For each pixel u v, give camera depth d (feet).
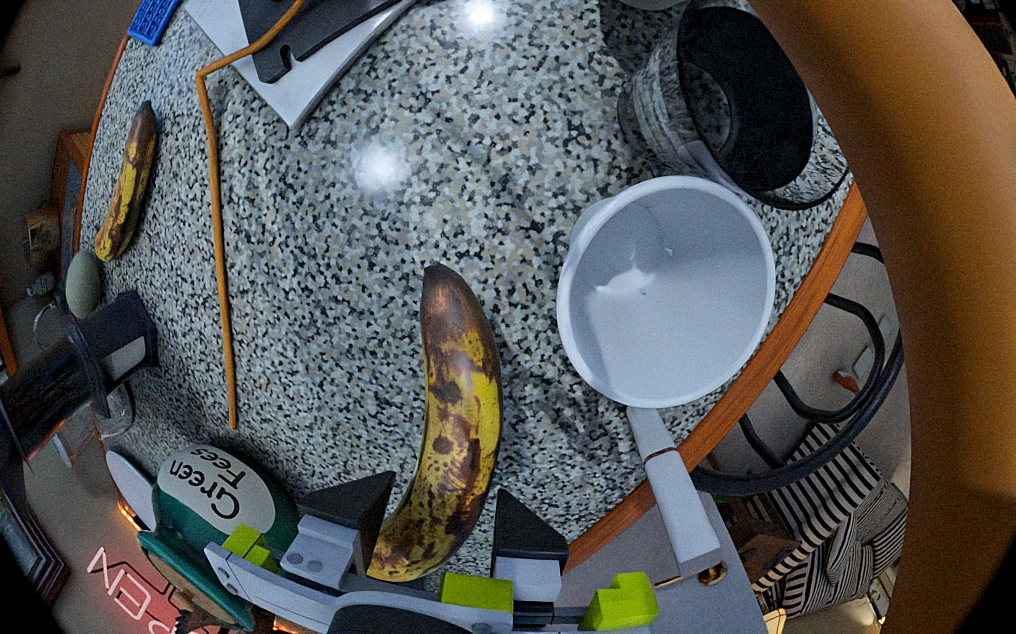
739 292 0.506
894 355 1.090
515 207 0.741
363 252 0.772
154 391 0.932
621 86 0.666
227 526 0.653
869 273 4.214
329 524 0.382
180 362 0.881
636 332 0.641
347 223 0.755
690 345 0.562
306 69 0.625
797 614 2.964
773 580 3.616
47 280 1.694
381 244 0.766
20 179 0.918
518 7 0.623
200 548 0.573
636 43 0.637
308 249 0.771
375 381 0.858
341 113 0.688
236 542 0.326
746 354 0.464
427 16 0.629
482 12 0.627
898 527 4.119
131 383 0.937
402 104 0.685
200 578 0.486
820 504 3.746
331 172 0.724
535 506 0.967
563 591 2.311
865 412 1.155
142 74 0.612
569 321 0.456
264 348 0.847
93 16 0.957
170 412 0.953
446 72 0.666
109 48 1.515
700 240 0.593
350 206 0.744
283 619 1.498
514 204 0.740
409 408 0.877
